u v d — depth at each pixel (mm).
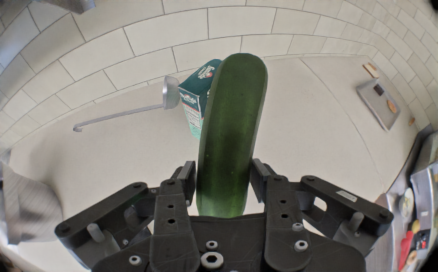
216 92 111
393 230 176
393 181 275
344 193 52
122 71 376
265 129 373
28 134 357
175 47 373
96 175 314
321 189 61
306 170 319
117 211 54
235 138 104
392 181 268
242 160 104
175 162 336
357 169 307
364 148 336
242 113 105
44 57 204
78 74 311
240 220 51
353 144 345
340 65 532
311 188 66
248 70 105
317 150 342
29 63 181
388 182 270
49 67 236
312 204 70
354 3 274
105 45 284
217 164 102
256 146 352
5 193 78
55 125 389
